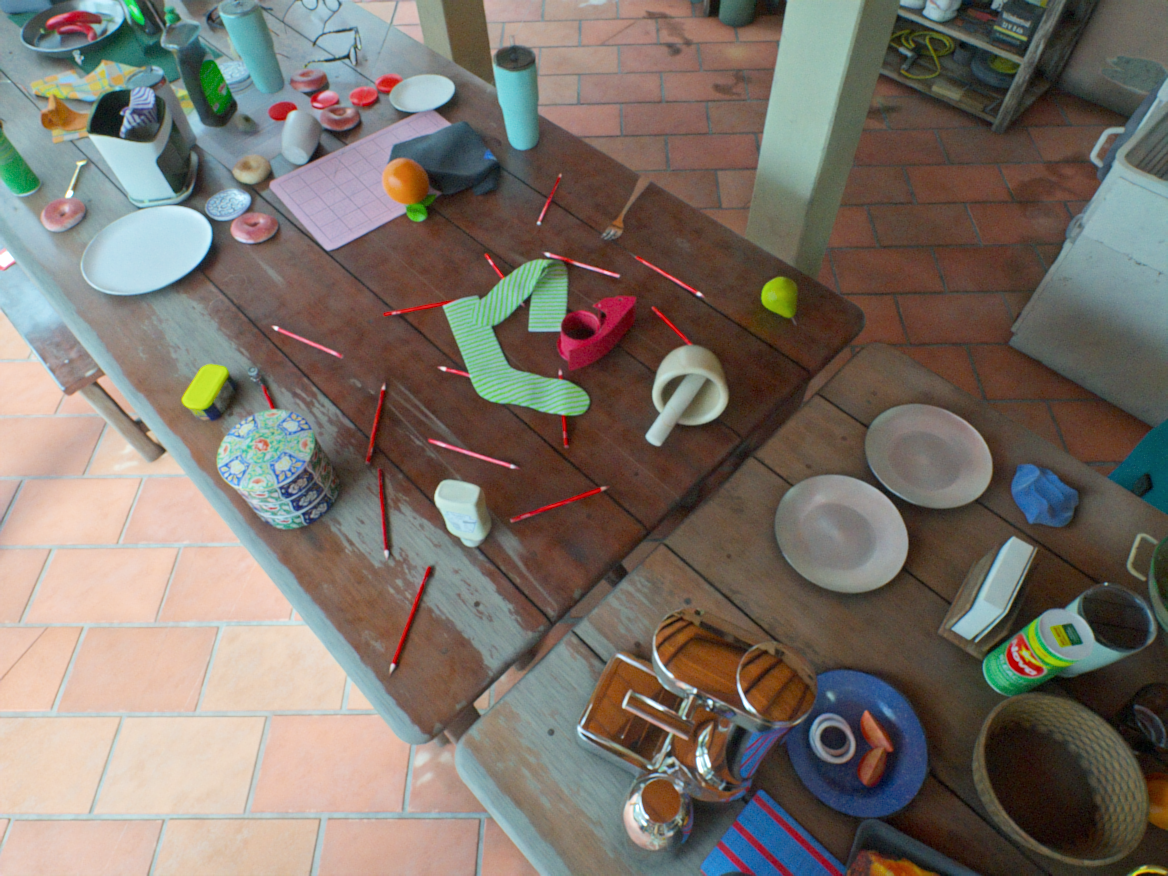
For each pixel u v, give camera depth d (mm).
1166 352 2084
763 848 991
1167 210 1866
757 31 3518
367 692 1107
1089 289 2133
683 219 1653
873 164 2961
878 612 1165
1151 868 875
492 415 1375
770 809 1016
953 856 982
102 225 1696
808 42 1765
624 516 1253
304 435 1185
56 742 1836
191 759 1805
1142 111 2329
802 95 1866
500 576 1200
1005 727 1061
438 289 1555
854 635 1146
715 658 731
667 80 3318
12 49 2123
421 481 1302
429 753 1798
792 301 1449
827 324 1473
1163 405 2184
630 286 1545
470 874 1657
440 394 1405
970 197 2838
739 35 3504
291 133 1748
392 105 1921
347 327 1505
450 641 1143
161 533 2145
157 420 1390
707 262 1577
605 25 3585
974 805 1013
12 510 2201
